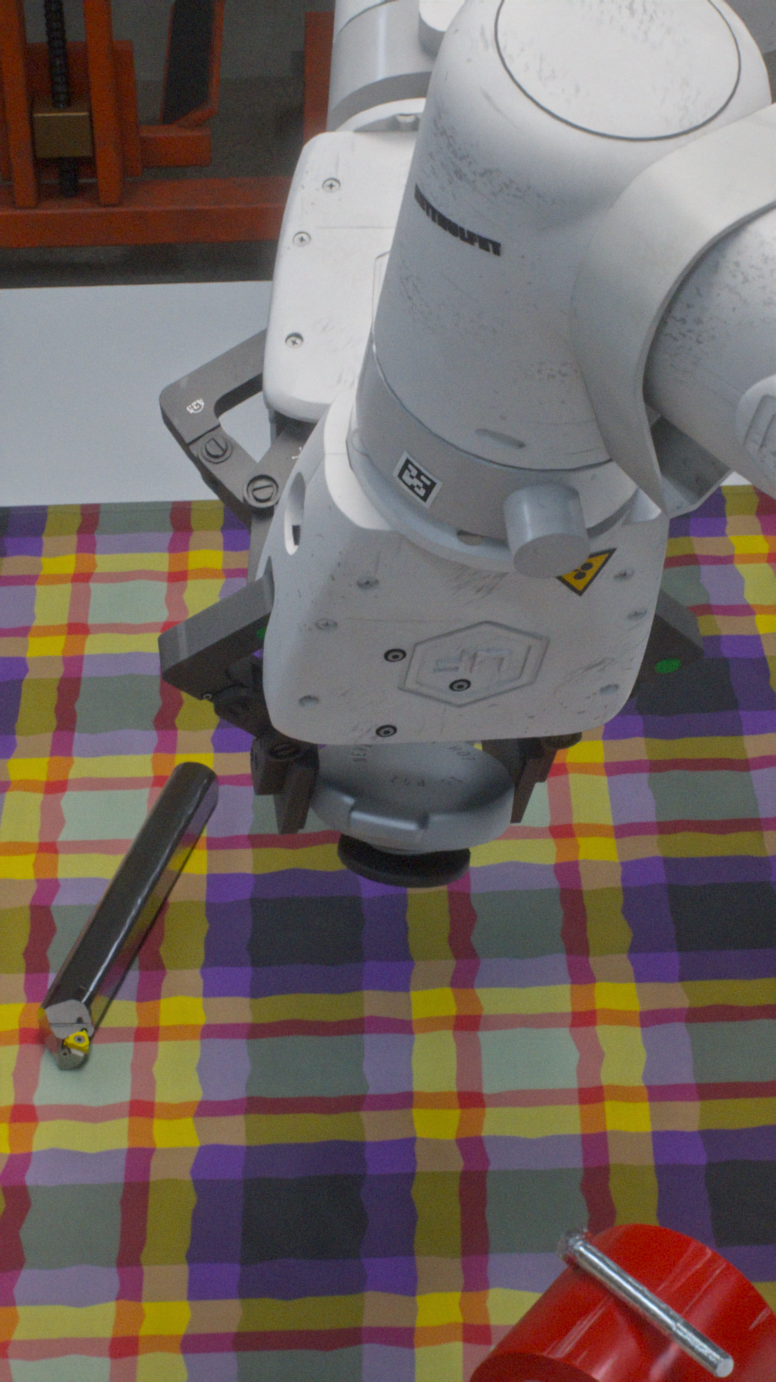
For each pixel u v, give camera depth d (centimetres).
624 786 141.0
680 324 67.2
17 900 135.3
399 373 74.5
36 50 332.9
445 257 70.4
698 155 66.7
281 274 95.1
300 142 382.9
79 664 150.0
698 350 67.3
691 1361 102.5
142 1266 117.2
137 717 146.3
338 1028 128.0
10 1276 117.0
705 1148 121.7
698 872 135.8
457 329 71.6
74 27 394.9
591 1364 101.3
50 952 132.4
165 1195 120.3
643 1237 106.2
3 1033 128.2
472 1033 127.5
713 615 152.2
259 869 136.7
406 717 85.1
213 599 154.4
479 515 76.2
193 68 351.4
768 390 66.6
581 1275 105.4
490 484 75.2
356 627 81.2
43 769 143.1
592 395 71.8
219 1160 121.8
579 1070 125.6
